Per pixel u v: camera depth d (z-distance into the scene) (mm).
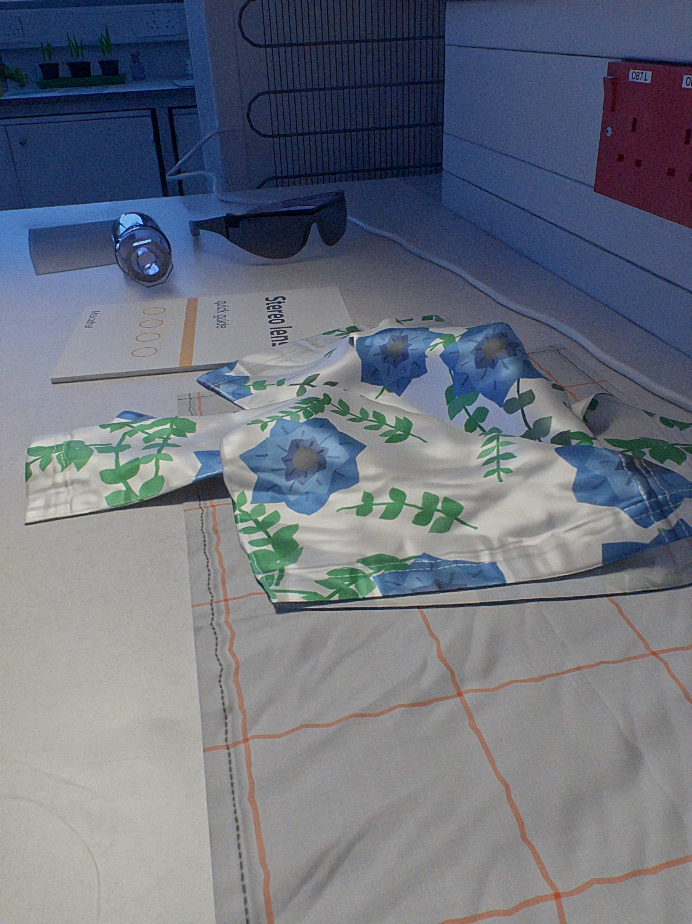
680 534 313
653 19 496
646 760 240
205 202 1002
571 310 597
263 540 346
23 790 242
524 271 689
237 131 1093
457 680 273
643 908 201
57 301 668
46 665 288
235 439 391
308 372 482
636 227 548
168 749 253
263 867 216
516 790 233
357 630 297
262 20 1036
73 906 209
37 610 316
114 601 319
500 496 349
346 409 422
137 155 2799
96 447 408
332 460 378
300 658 285
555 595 308
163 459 395
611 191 556
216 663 284
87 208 999
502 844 219
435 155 1172
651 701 261
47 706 271
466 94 815
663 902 202
